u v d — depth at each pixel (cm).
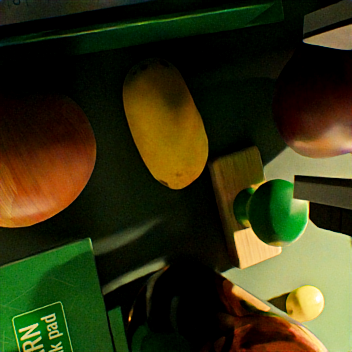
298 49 29.2
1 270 27.9
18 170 22.8
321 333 34.6
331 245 34.8
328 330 34.7
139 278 31.5
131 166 31.3
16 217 23.8
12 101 24.3
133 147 31.3
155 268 31.7
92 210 30.7
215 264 32.7
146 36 29.4
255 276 33.4
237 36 33.0
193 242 32.3
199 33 32.0
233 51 32.9
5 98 24.4
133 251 31.3
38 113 23.8
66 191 24.2
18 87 29.6
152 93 27.3
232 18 29.6
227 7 27.5
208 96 32.5
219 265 32.8
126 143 31.2
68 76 30.3
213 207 32.6
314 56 28.0
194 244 32.3
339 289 34.9
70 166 24.0
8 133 23.1
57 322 28.6
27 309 28.2
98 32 26.0
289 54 33.9
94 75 30.7
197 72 32.3
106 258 30.9
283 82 29.3
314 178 14.7
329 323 34.8
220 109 32.7
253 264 33.3
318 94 26.8
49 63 30.0
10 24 29.0
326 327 34.7
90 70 30.6
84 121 25.5
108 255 31.0
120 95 31.1
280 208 25.9
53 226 30.1
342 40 15.3
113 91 31.0
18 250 29.7
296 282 34.1
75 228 30.5
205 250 32.5
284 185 26.4
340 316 35.0
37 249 29.9
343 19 13.8
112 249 31.0
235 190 30.9
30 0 29.1
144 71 27.7
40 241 30.0
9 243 29.5
